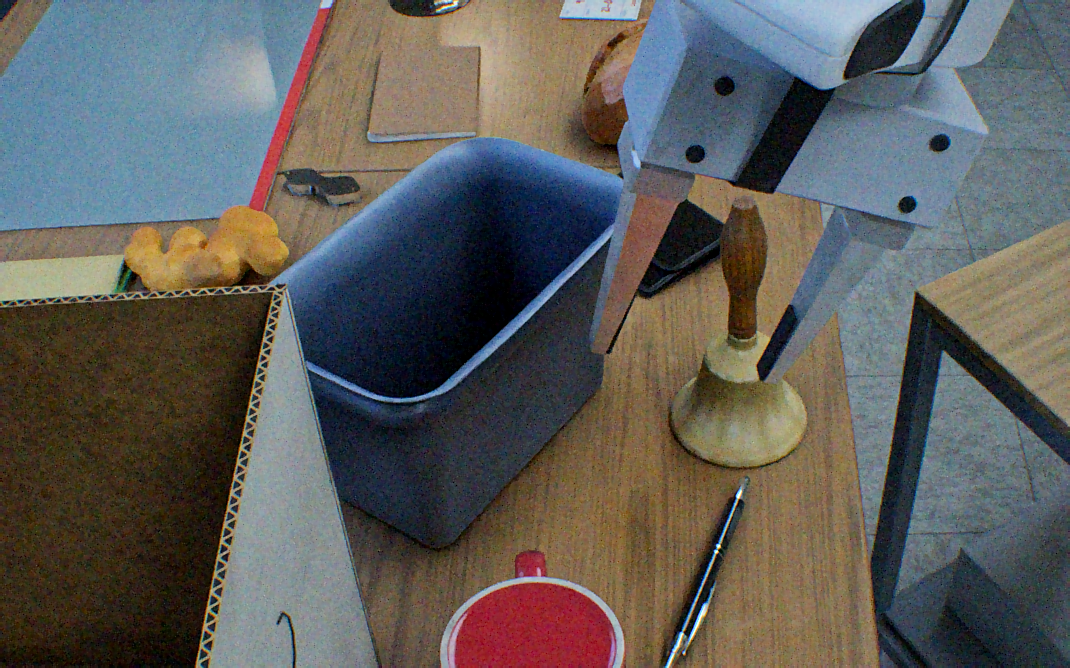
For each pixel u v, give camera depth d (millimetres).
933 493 1762
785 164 413
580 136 1053
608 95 1003
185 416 566
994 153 2355
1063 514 1393
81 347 542
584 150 1037
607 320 479
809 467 773
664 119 404
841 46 321
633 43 1009
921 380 1207
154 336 537
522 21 1205
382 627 710
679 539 741
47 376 553
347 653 602
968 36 366
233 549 424
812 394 818
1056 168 2309
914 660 1411
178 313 529
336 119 1100
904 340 1996
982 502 1741
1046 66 2583
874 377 1941
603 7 1213
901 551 1380
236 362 545
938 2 345
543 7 1223
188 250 925
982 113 2458
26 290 942
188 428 571
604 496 770
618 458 791
